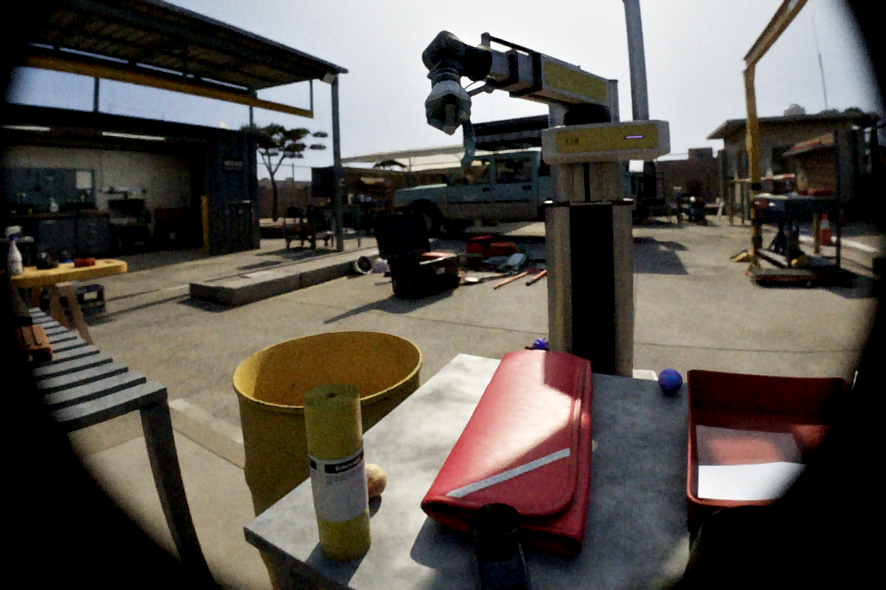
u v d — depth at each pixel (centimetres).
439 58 77.8
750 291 319.4
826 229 513.1
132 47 534.3
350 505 30.2
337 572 28.7
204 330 279.4
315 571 28.7
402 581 27.9
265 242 930.3
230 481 119.0
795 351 191.1
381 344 96.5
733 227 840.6
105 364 69.7
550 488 34.4
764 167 928.4
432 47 77.8
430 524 34.5
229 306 348.2
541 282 408.8
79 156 685.6
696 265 451.2
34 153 608.6
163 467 59.8
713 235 721.7
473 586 27.3
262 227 1058.8
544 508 31.8
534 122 752.1
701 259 486.9
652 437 45.8
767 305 276.9
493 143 797.1
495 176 797.8
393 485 40.3
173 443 62.2
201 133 696.7
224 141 744.1
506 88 95.1
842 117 801.0
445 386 63.8
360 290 402.7
